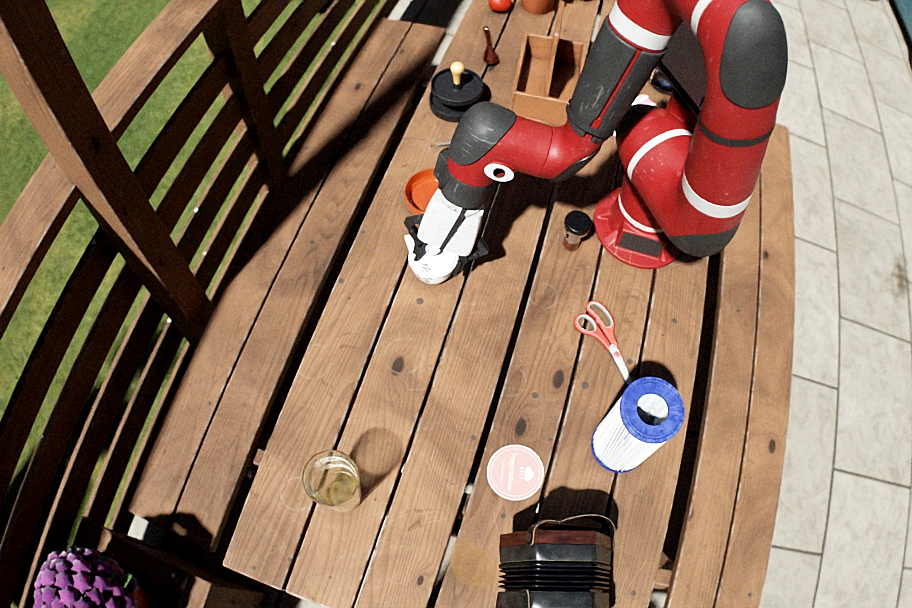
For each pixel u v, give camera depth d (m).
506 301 1.227
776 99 0.616
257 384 1.472
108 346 1.359
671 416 0.911
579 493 1.058
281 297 1.579
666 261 1.261
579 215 1.210
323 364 1.165
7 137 2.482
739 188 0.747
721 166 0.716
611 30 0.738
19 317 2.030
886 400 1.899
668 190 0.911
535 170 0.956
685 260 1.275
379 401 1.134
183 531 1.302
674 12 0.656
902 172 2.423
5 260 0.959
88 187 1.028
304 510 1.040
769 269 1.632
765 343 1.527
